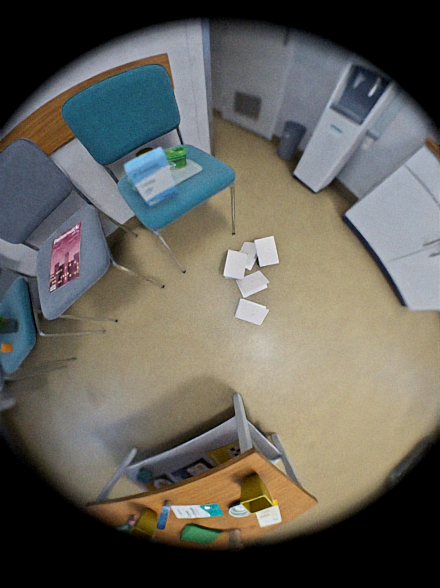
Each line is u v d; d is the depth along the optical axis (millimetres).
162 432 656
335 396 686
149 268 893
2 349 271
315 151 738
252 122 1175
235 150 1166
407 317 777
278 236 933
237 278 808
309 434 631
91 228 421
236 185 1041
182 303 843
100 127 276
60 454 521
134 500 219
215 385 736
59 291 368
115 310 834
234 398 679
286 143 974
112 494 463
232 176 463
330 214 986
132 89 235
